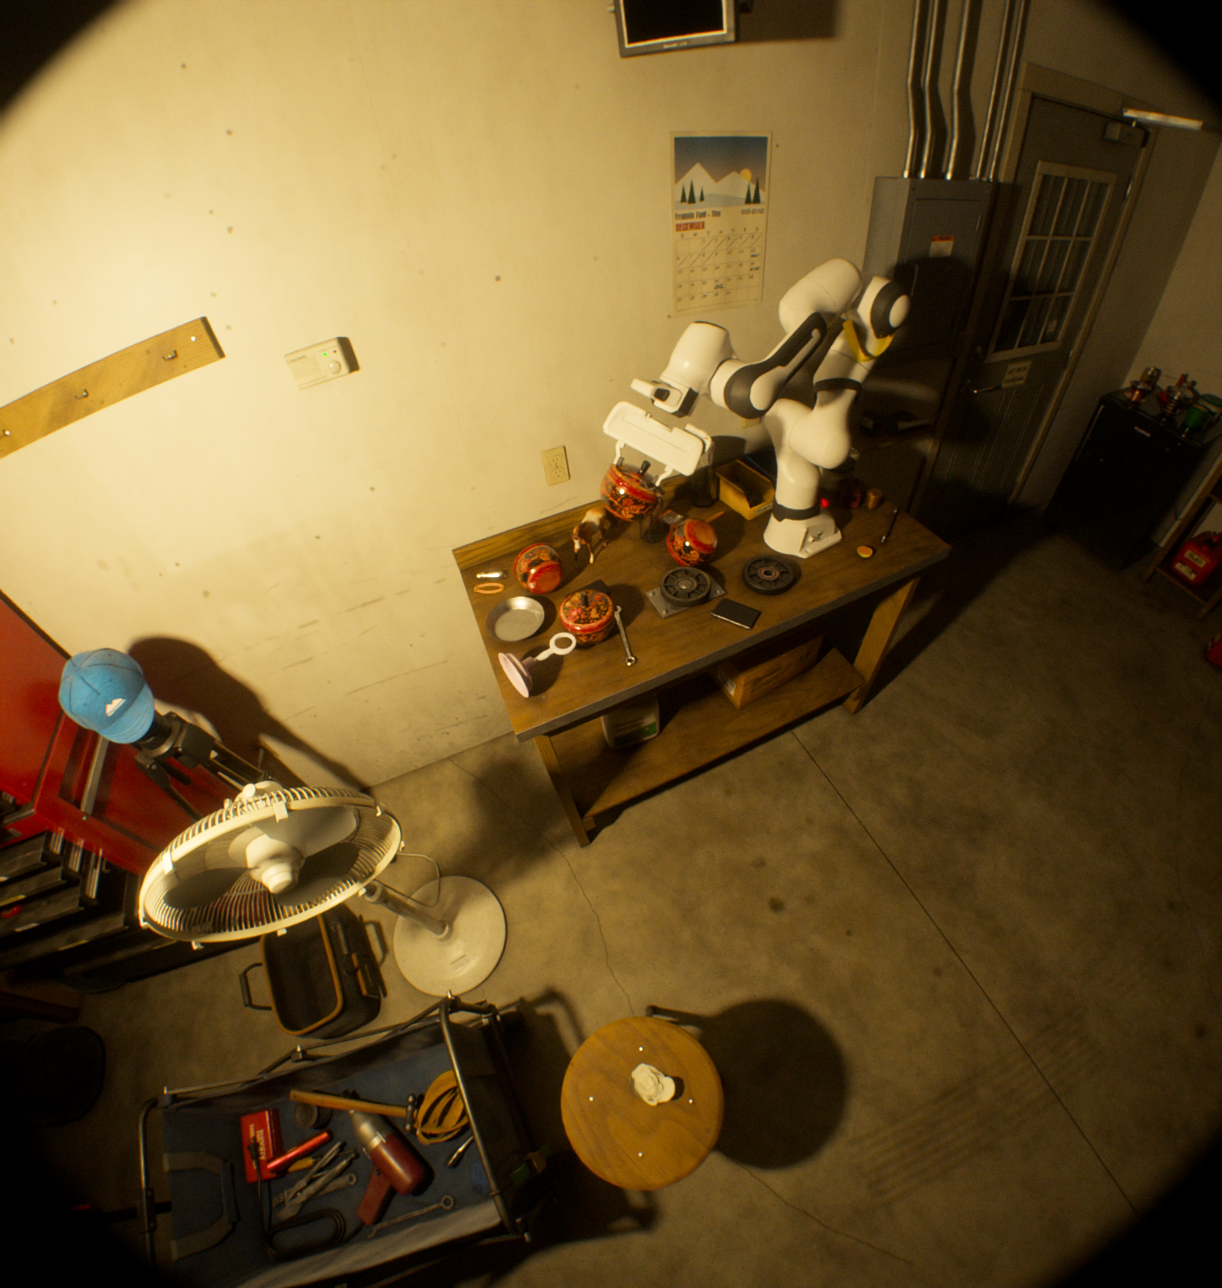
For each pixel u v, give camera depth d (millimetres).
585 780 1705
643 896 1646
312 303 905
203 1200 778
